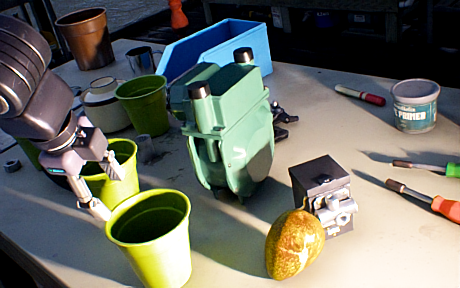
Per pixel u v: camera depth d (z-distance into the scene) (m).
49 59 0.400
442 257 0.653
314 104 1.094
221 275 0.702
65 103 0.424
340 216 0.675
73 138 0.452
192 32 4.749
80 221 0.882
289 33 4.186
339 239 0.718
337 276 0.659
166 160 1.008
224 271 0.707
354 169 0.858
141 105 1.046
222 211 0.828
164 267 0.659
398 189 0.765
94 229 0.854
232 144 0.767
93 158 0.461
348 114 1.027
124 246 0.623
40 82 0.408
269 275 0.663
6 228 0.908
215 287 0.684
